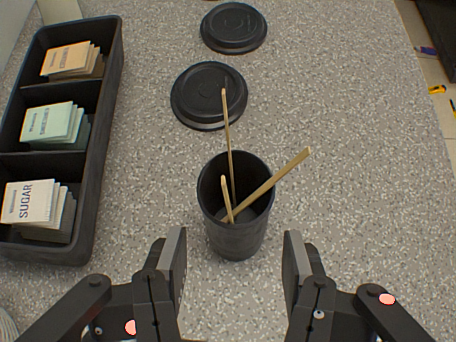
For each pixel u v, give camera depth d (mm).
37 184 339
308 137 414
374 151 405
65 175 377
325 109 432
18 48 505
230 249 325
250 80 453
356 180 389
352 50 477
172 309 104
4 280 340
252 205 366
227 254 339
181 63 469
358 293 120
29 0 548
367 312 113
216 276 346
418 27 1858
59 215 334
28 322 321
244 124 423
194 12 516
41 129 369
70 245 297
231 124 423
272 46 480
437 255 346
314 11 515
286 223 369
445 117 1566
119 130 424
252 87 448
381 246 354
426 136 413
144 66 469
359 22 505
